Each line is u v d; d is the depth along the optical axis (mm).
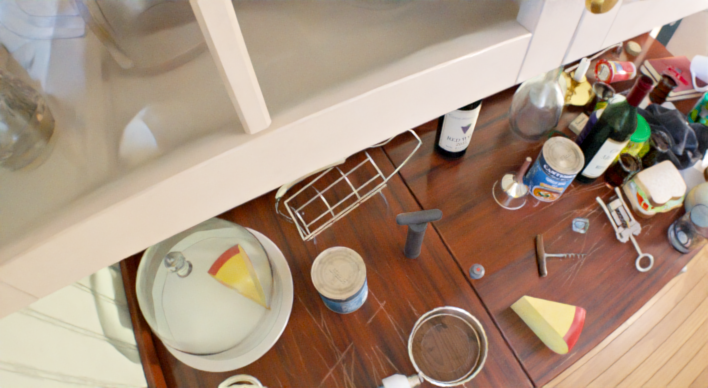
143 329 656
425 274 725
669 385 1310
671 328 1434
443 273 724
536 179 760
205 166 214
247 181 244
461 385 621
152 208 219
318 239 771
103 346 525
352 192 820
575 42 293
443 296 702
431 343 653
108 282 639
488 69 269
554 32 267
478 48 249
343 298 601
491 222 771
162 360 657
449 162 846
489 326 669
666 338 1415
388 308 697
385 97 242
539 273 712
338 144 259
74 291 515
